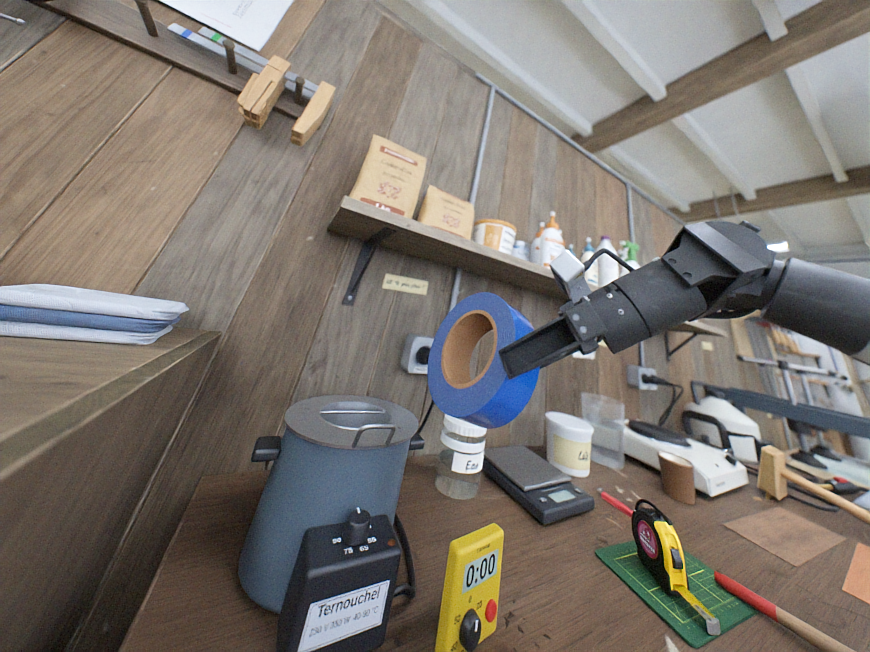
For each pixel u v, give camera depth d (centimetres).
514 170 102.2
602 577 36.4
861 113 185.7
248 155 56.5
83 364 22.8
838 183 236.2
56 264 39.9
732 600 36.2
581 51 179.7
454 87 95.5
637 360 116.0
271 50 64.3
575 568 37.0
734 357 177.1
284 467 30.4
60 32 46.0
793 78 162.4
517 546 38.9
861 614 38.3
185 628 23.3
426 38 93.9
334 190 64.3
